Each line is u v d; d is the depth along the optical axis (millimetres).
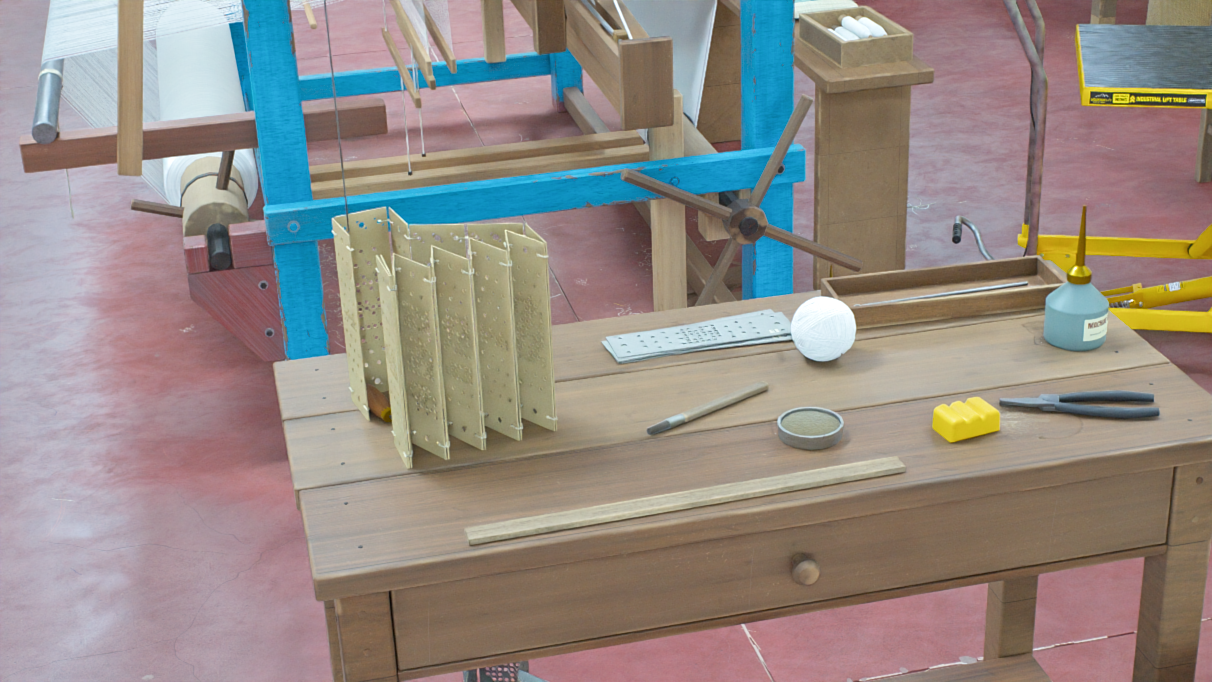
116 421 3886
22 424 3890
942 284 2429
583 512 1932
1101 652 3010
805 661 3019
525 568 1903
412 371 2051
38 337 4285
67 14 4002
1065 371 2201
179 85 4208
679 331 2325
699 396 2178
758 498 1959
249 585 3290
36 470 3705
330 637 2400
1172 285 4005
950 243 4588
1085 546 2098
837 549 2020
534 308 2063
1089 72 3719
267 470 3669
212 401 3953
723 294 4163
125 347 4218
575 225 4791
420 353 2027
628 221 4802
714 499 1949
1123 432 2060
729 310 2395
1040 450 2030
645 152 4516
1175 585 2147
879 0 6652
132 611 3228
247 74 5352
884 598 2062
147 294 4489
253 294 3525
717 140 5322
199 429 3839
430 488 2005
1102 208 4760
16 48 6509
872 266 4345
